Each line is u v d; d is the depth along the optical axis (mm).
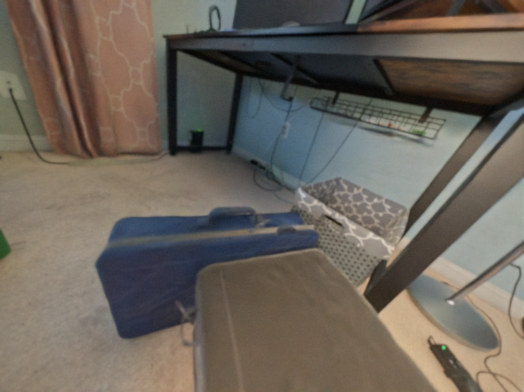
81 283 455
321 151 1174
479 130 628
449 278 845
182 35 870
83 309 410
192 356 385
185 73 1255
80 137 1000
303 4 835
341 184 1000
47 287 430
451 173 696
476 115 636
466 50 298
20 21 711
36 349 339
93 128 1015
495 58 281
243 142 1694
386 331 282
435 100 694
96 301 429
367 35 385
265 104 1420
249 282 304
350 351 241
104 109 941
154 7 994
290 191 1307
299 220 468
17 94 822
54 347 347
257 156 1600
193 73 1289
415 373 242
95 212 673
